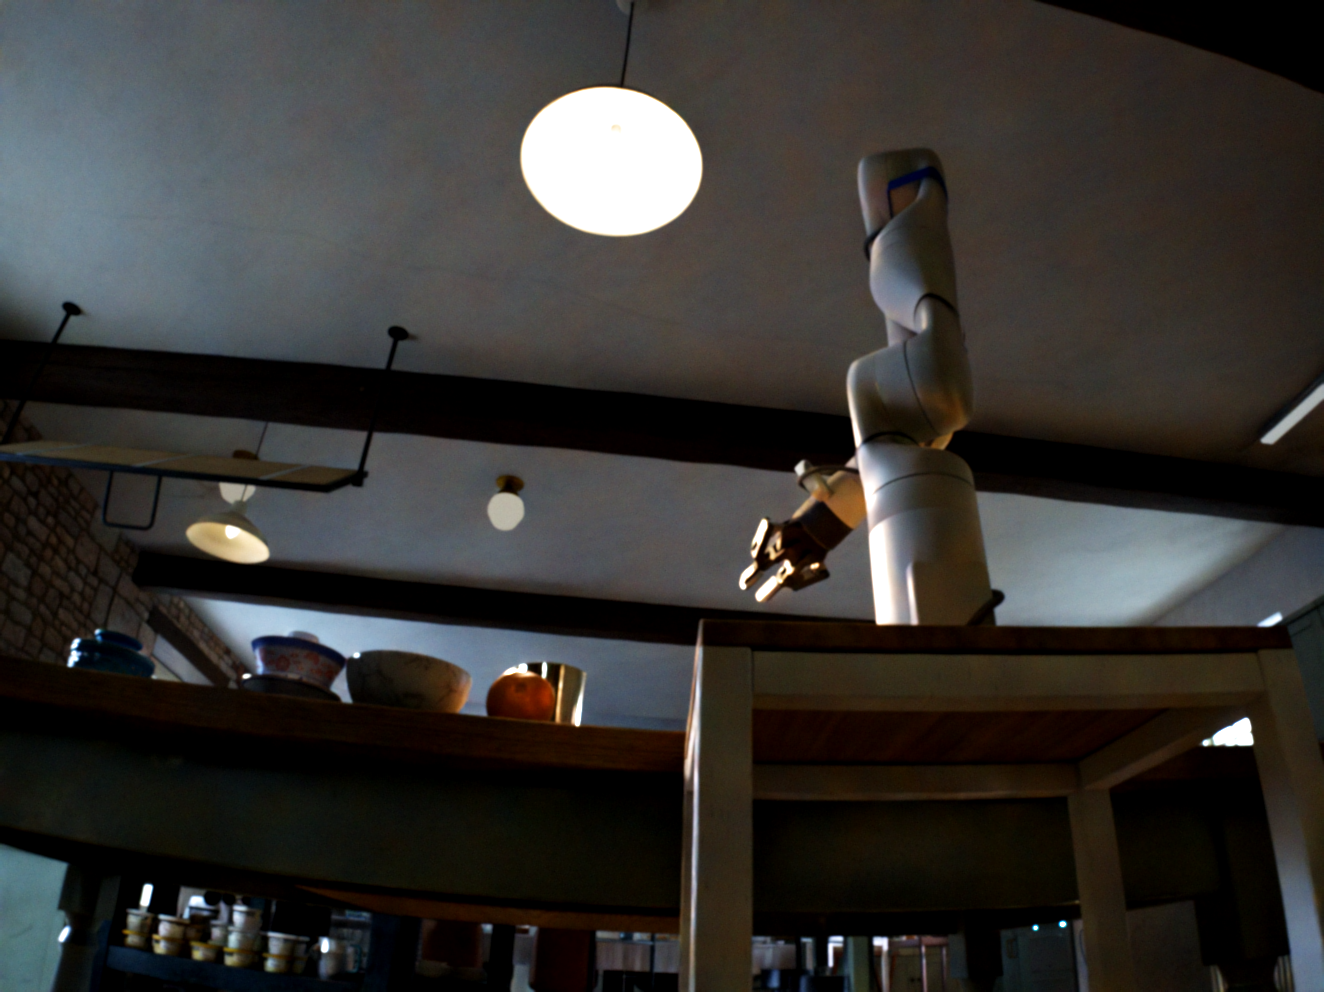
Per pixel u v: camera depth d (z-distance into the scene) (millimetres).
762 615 5924
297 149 2680
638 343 3529
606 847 761
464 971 3619
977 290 3176
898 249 838
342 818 739
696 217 2933
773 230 2971
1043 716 580
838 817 803
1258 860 807
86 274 3171
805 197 2835
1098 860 652
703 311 3349
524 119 2593
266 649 795
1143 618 5944
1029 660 462
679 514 4770
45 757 717
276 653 792
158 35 2274
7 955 2282
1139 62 2279
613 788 791
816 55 2366
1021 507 4588
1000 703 459
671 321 3406
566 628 5713
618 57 2397
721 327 3427
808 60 2382
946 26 2252
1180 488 3999
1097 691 452
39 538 4283
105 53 2310
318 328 3479
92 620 4904
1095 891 639
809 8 2236
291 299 3323
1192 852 820
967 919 1402
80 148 2623
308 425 3716
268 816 729
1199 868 812
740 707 446
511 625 5710
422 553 5314
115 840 692
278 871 707
